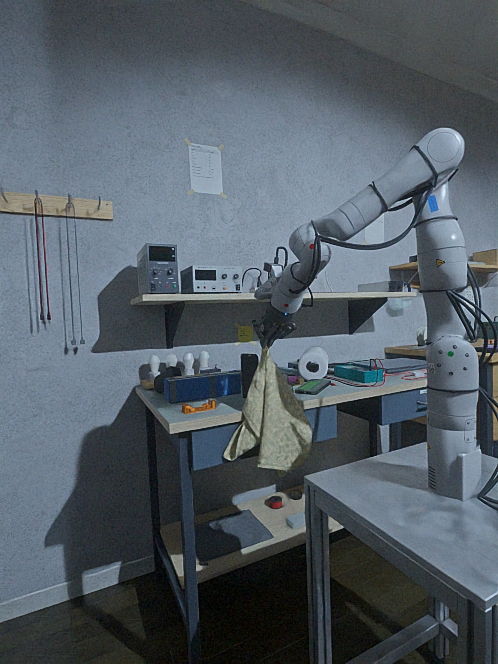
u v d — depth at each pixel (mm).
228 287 1288
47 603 1295
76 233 1319
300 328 1773
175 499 1509
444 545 567
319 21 1757
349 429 1930
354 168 1905
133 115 1398
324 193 1820
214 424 939
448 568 515
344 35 1838
